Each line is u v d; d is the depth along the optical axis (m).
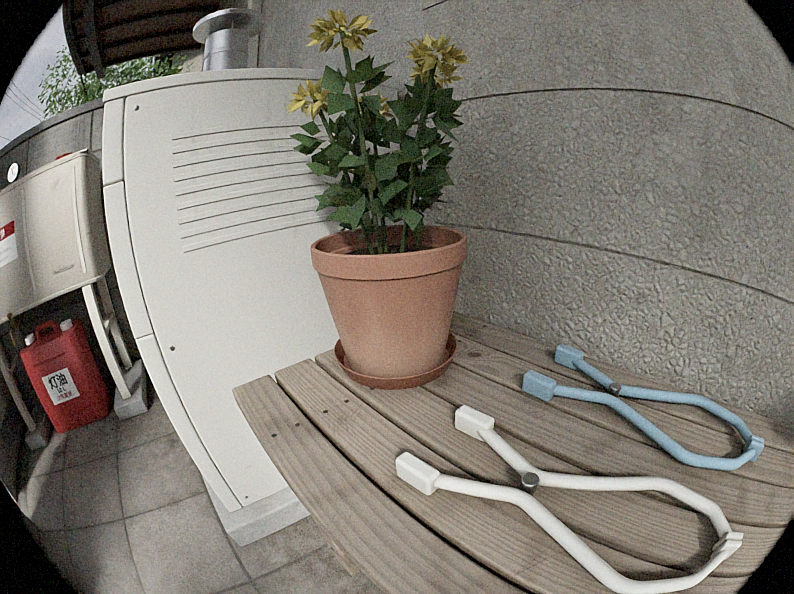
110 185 0.274
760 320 0.218
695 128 0.237
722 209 0.242
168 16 1.403
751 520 0.082
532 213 0.465
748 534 0.069
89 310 0.686
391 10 0.517
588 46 0.299
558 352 0.406
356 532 0.203
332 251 0.446
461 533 0.199
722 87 0.176
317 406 0.360
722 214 0.244
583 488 0.207
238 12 0.351
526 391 0.360
